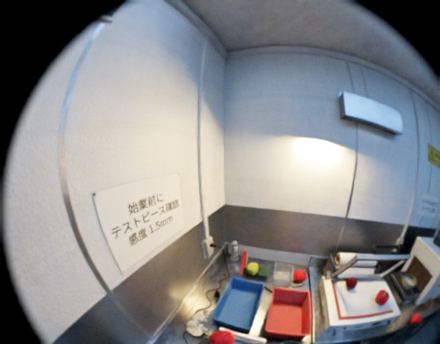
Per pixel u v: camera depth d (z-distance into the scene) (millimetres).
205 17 241
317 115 659
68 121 105
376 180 647
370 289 552
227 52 602
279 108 718
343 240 852
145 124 334
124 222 323
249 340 424
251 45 540
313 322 538
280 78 633
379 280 590
